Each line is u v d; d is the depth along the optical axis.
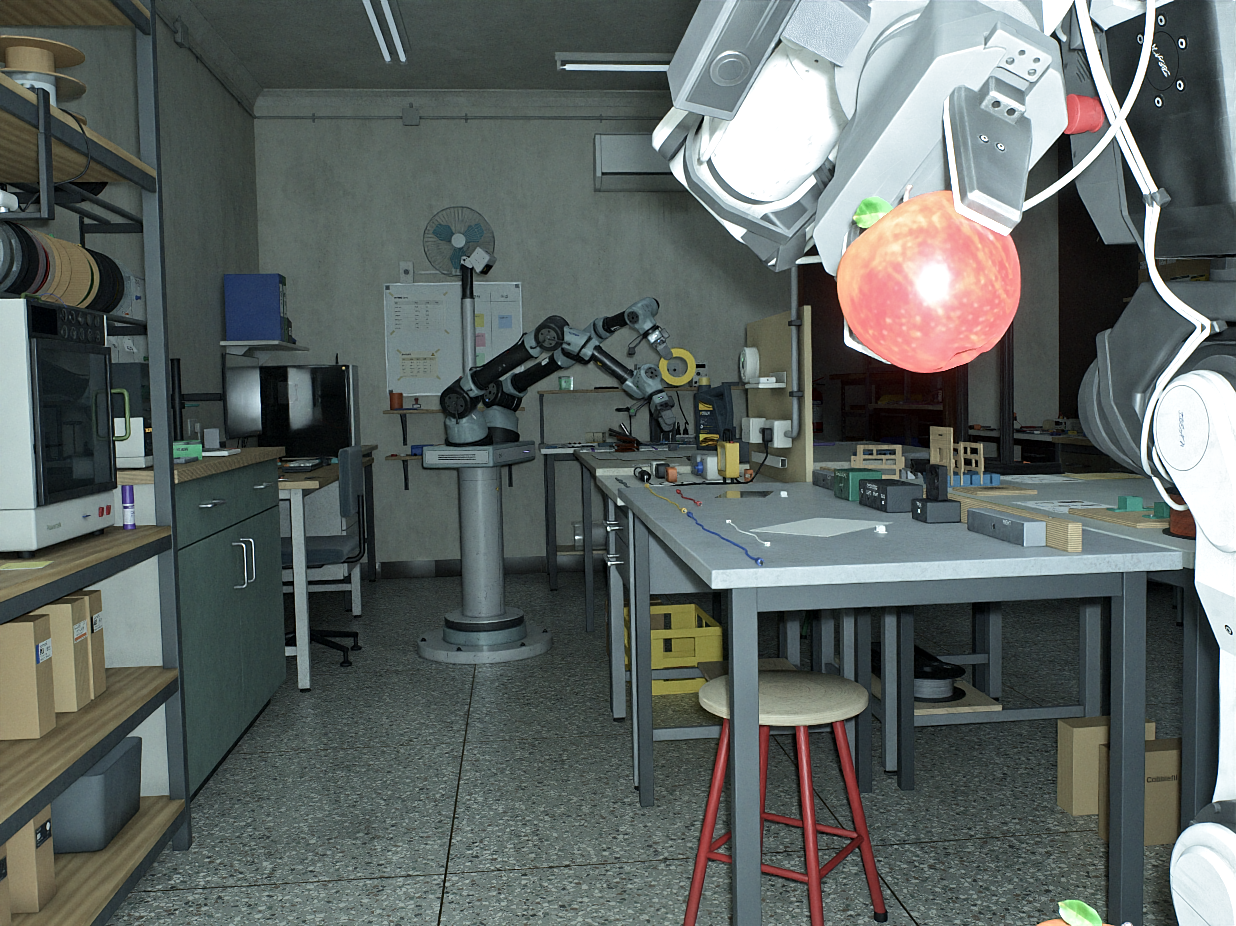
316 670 4.129
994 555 1.490
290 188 6.031
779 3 0.450
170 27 4.482
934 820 2.565
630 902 2.185
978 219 0.358
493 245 5.962
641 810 2.671
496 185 6.145
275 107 5.999
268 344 5.209
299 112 6.014
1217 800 0.850
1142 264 5.214
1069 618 4.753
